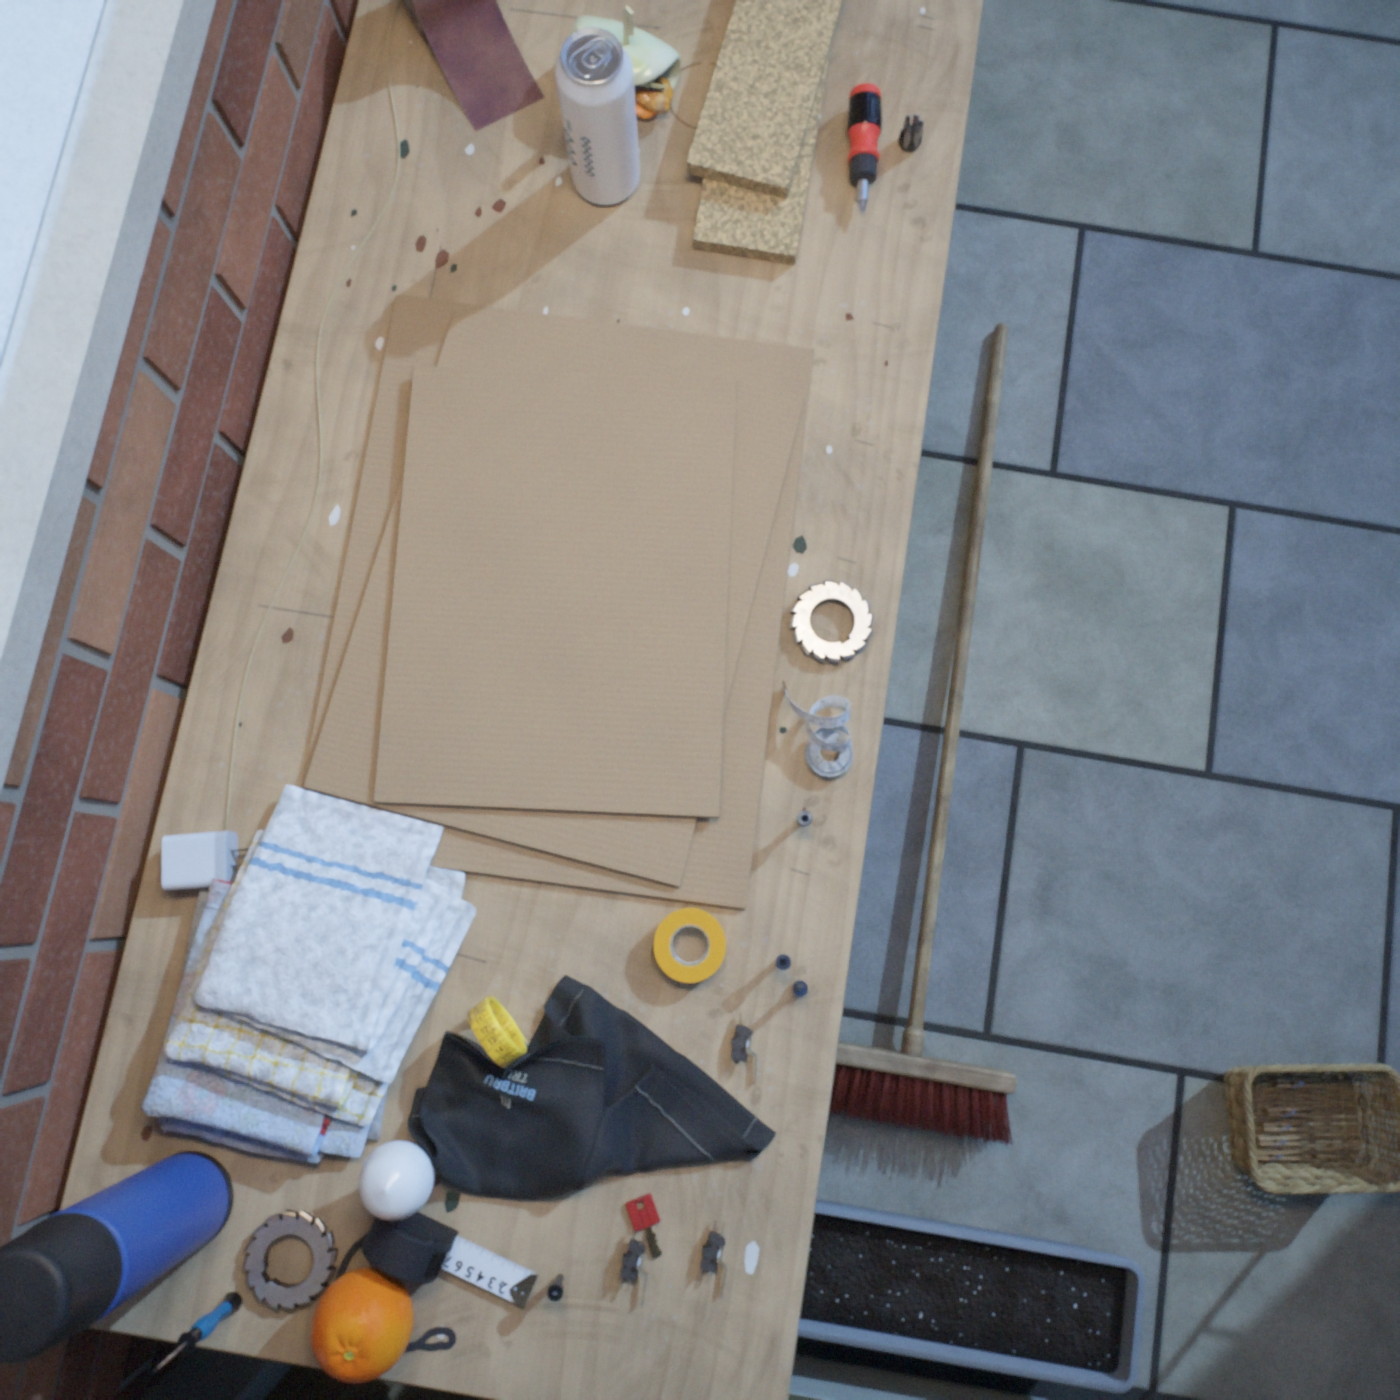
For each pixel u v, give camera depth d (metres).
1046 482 2.010
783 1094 1.009
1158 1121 1.830
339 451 1.107
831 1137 1.822
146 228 0.820
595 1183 0.995
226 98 0.981
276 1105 0.972
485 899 1.036
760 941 1.031
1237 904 1.890
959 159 1.165
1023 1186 1.812
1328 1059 1.849
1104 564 1.986
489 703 1.045
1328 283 2.080
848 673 1.074
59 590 0.860
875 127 1.138
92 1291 0.760
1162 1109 1.833
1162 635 1.966
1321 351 2.057
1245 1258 1.797
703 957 1.008
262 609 1.080
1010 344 2.054
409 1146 0.926
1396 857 1.906
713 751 1.039
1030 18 2.167
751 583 1.073
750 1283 0.983
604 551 1.070
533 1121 0.991
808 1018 1.020
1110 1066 1.844
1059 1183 1.813
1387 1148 1.763
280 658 1.072
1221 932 1.882
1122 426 2.030
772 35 1.147
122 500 0.923
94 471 0.877
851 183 1.159
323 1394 1.388
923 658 1.956
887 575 1.090
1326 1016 1.861
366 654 1.059
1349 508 2.007
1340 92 2.146
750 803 1.045
